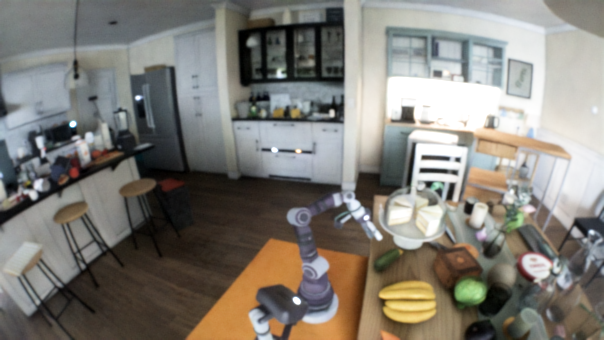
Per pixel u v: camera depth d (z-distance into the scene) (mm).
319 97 3370
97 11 1660
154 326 1167
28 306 828
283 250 1204
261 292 434
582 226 1235
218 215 2539
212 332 720
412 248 940
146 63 3826
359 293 922
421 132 2548
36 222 1098
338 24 2619
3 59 1333
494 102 2632
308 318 776
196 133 3412
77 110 3020
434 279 767
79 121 3102
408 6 2545
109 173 1862
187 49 2914
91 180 1658
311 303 766
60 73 2314
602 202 1306
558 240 1703
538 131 2637
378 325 611
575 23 255
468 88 2764
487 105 2769
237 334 724
